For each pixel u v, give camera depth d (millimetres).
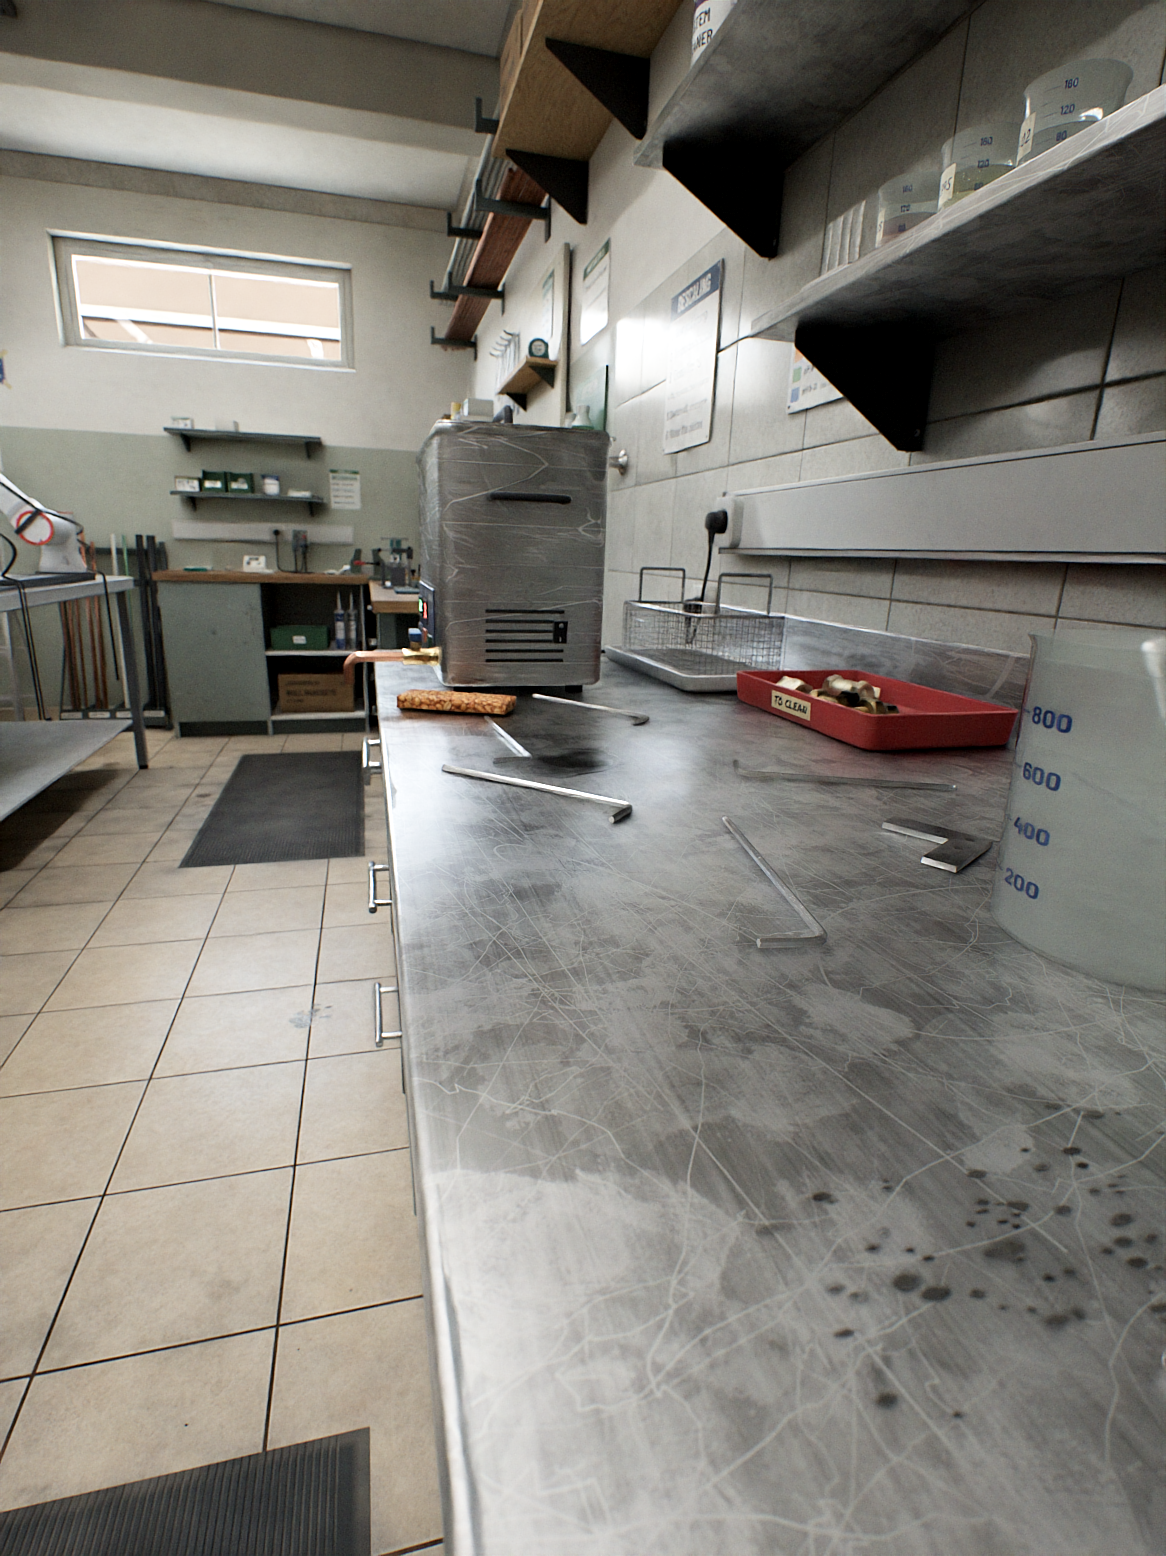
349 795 3315
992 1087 249
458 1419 148
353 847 2746
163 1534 823
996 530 744
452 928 342
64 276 4003
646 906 370
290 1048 1645
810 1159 216
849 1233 193
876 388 861
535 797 527
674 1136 223
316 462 4469
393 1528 839
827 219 1042
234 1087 1520
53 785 3318
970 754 690
